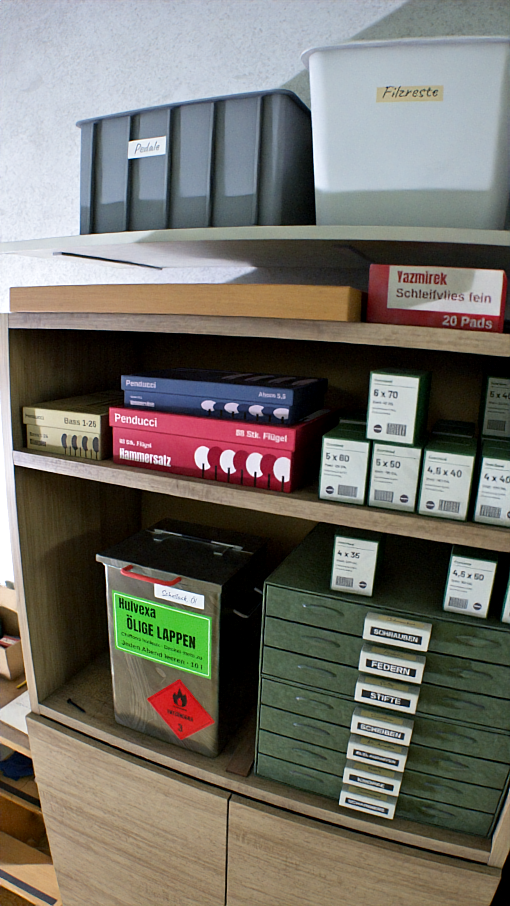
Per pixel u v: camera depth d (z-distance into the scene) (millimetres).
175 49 1151
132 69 1200
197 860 935
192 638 881
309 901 856
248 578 956
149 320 760
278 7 1046
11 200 1408
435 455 663
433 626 721
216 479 792
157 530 1026
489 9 899
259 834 860
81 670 1155
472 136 657
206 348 1171
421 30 956
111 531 1214
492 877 711
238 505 765
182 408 804
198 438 791
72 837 1074
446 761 750
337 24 1012
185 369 947
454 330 615
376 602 753
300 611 792
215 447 783
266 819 846
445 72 644
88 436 870
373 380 679
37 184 1365
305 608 786
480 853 733
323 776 839
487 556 703
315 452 835
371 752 772
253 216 815
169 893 995
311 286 638
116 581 918
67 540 1075
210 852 916
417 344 634
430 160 685
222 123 811
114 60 1212
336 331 667
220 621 865
